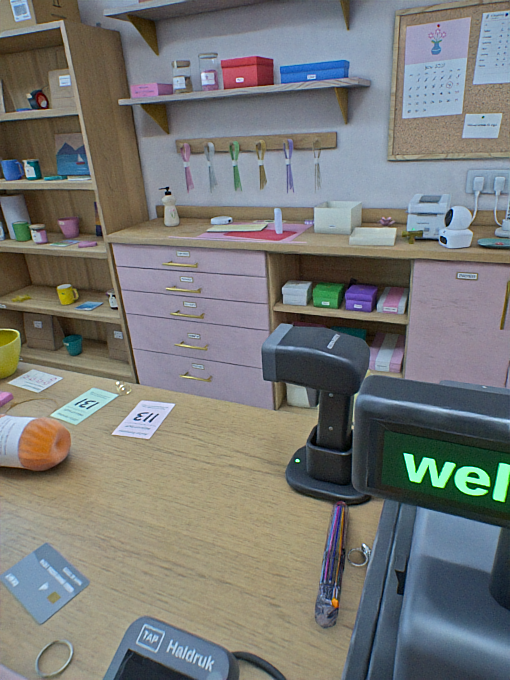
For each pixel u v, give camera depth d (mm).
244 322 1979
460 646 210
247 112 2003
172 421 710
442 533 264
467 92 1658
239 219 2212
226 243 1831
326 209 1808
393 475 210
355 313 1808
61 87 2079
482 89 1637
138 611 435
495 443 184
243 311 1958
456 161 1771
